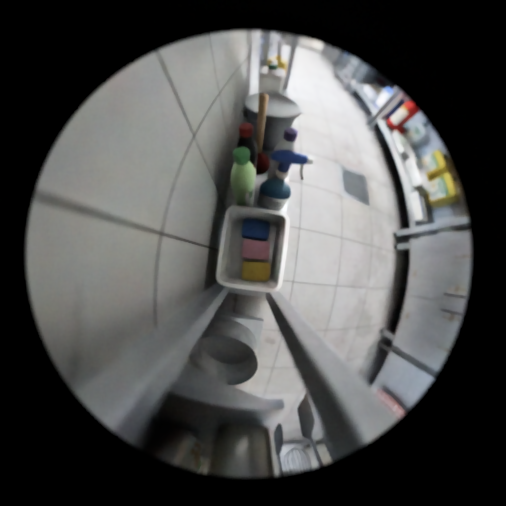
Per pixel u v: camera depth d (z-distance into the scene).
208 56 0.076
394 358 0.414
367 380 0.623
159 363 0.068
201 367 0.305
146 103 0.061
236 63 0.165
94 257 0.067
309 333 0.153
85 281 0.058
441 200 0.338
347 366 0.080
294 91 0.732
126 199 0.093
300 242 0.670
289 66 0.331
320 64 0.817
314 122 0.709
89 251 0.062
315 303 0.658
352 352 0.641
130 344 0.103
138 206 0.112
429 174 0.385
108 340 0.073
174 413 0.098
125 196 0.091
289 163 0.225
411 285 0.461
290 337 0.167
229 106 0.268
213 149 0.275
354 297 0.658
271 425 0.098
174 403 0.099
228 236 0.410
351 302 0.657
